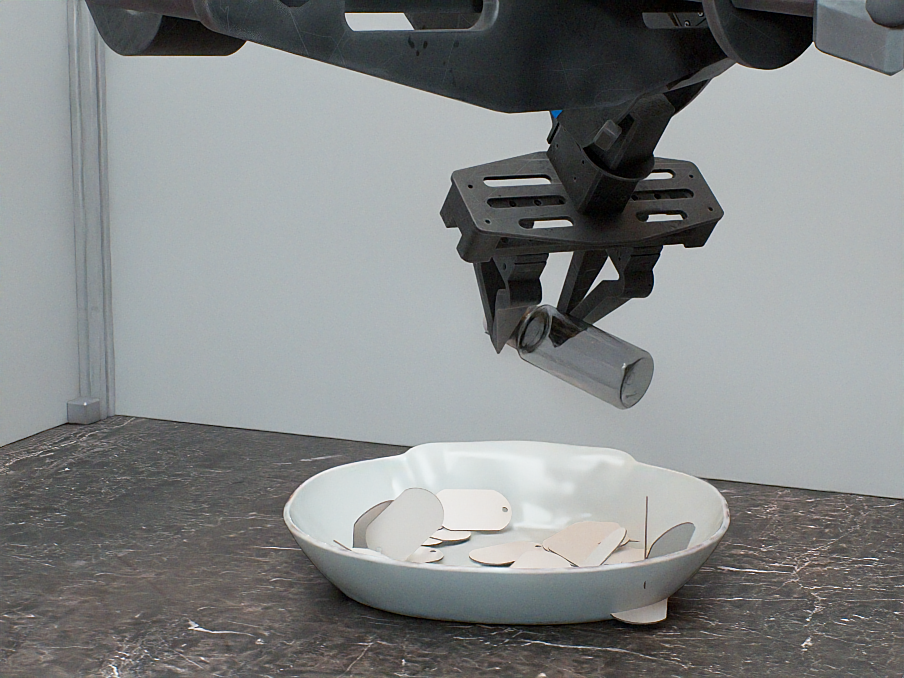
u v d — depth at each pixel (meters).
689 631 0.926
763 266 1.182
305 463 1.260
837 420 1.180
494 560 1.014
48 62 1.318
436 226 1.269
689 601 0.972
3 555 1.047
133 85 1.346
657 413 1.228
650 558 0.910
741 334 1.196
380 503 0.995
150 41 0.261
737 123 1.172
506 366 1.266
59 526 1.105
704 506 1.040
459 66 0.251
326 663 0.879
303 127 1.296
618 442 1.243
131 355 1.388
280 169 1.309
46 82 1.318
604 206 0.915
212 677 0.860
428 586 0.909
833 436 1.183
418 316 1.286
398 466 1.104
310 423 1.336
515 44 0.260
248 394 1.353
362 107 1.275
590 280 0.996
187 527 1.105
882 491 1.177
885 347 1.160
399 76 0.241
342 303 1.308
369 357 1.307
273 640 0.910
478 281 0.968
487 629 0.928
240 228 1.331
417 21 0.322
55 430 1.353
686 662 0.882
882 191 1.143
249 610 0.955
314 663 0.879
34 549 1.059
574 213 0.913
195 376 1.368
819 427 1.186
